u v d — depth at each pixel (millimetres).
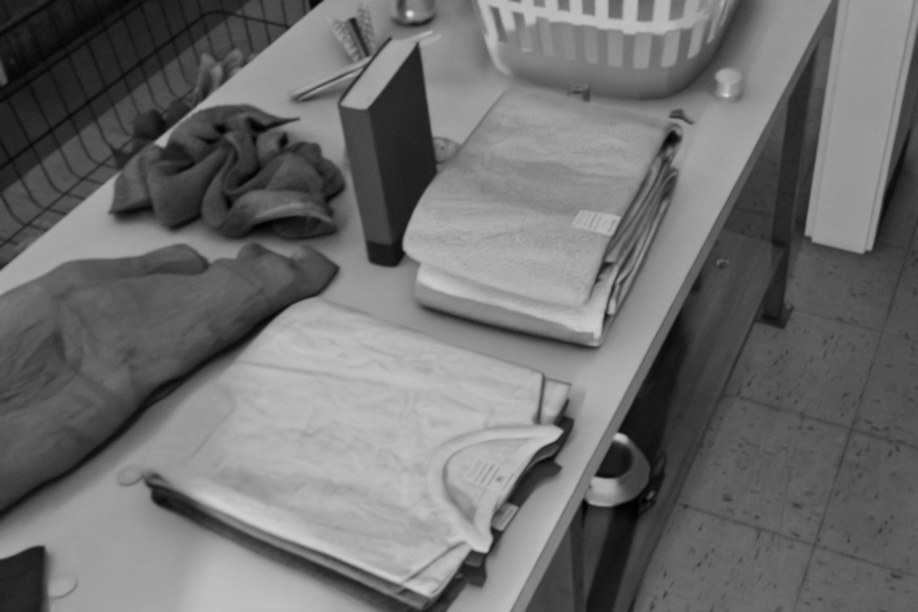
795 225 2802
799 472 2247
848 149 2549
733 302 2269
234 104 1503
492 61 1692
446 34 1744
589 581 1795
